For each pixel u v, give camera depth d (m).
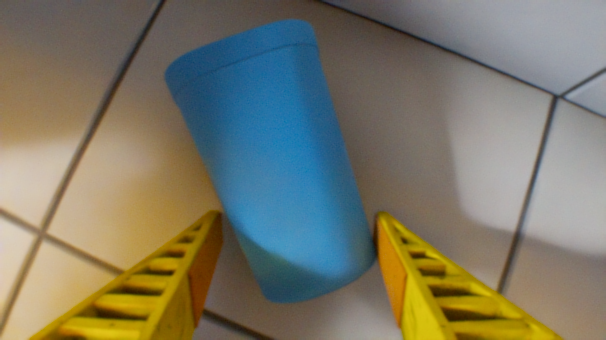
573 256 0.189
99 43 0.207
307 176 0.139
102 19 0.210
